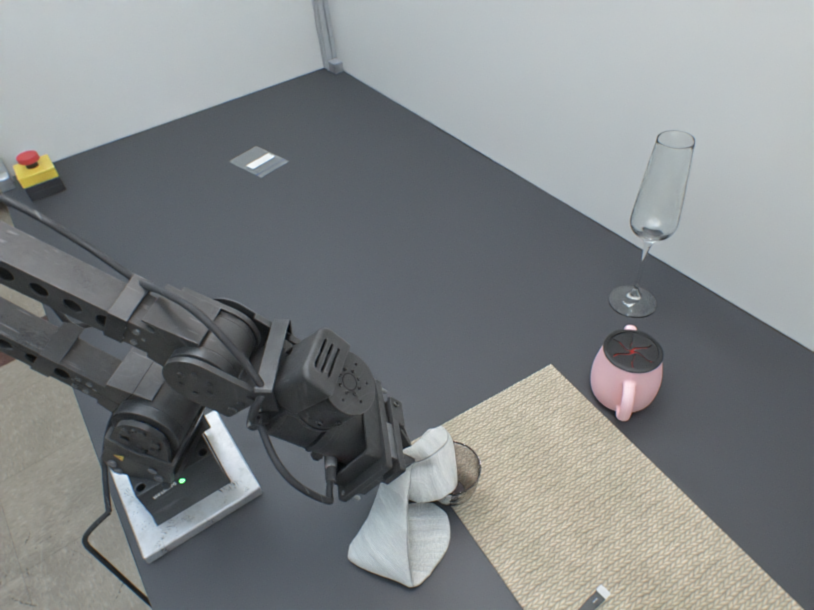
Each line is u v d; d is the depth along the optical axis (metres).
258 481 0.712
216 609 0.611
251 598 0.616
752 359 0.784
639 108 0.837
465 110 1.178
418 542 0.637
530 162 1.087
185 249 1.048
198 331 0.478
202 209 1.133
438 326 0.870
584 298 0.887
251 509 0.687
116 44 1.255
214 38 1.362
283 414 0.501
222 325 0.494
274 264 1.000
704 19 0.703
